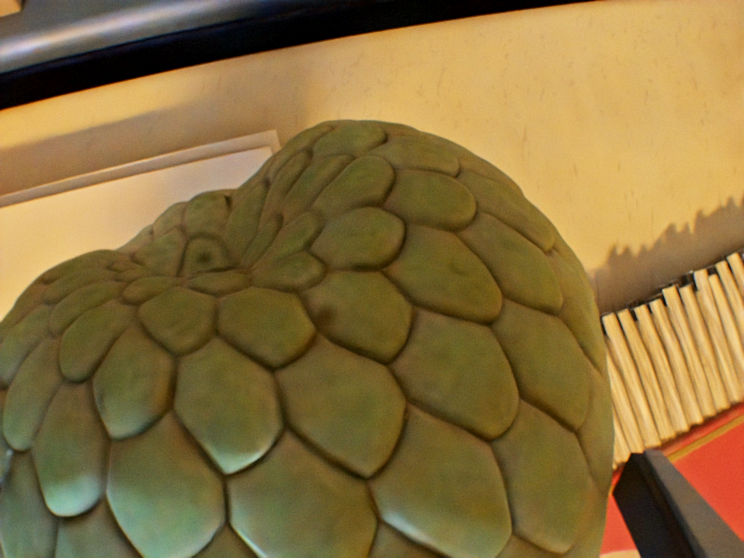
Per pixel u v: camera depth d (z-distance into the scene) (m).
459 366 0.078
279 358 0.075
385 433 0.073
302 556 0.068
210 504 0.069
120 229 0.245
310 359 0.075
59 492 0.072
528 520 0.078
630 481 0.096
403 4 0.313
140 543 0.069
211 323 0.077
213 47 0.314
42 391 0.079
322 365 0.075
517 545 0.078
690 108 0.290
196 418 0.071
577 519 0.084
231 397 0.072
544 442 0.081
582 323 0.094
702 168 0.288
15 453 0.080
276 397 0.073
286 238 0.092
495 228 0.092
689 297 0.266
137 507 0.069
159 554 0.069
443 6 0.325
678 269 0.283
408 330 0.080
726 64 0.293
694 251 0.285
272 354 0.075
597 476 0.092
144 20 0.272
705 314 0.267
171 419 0.072
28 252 0.241
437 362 0.079
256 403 0.071
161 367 0.074
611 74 0.287
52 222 0.243
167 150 0.266
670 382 0.262
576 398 0.087
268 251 0.094
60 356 0.079
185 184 0.248
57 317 0.084
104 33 0.271
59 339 0.082
